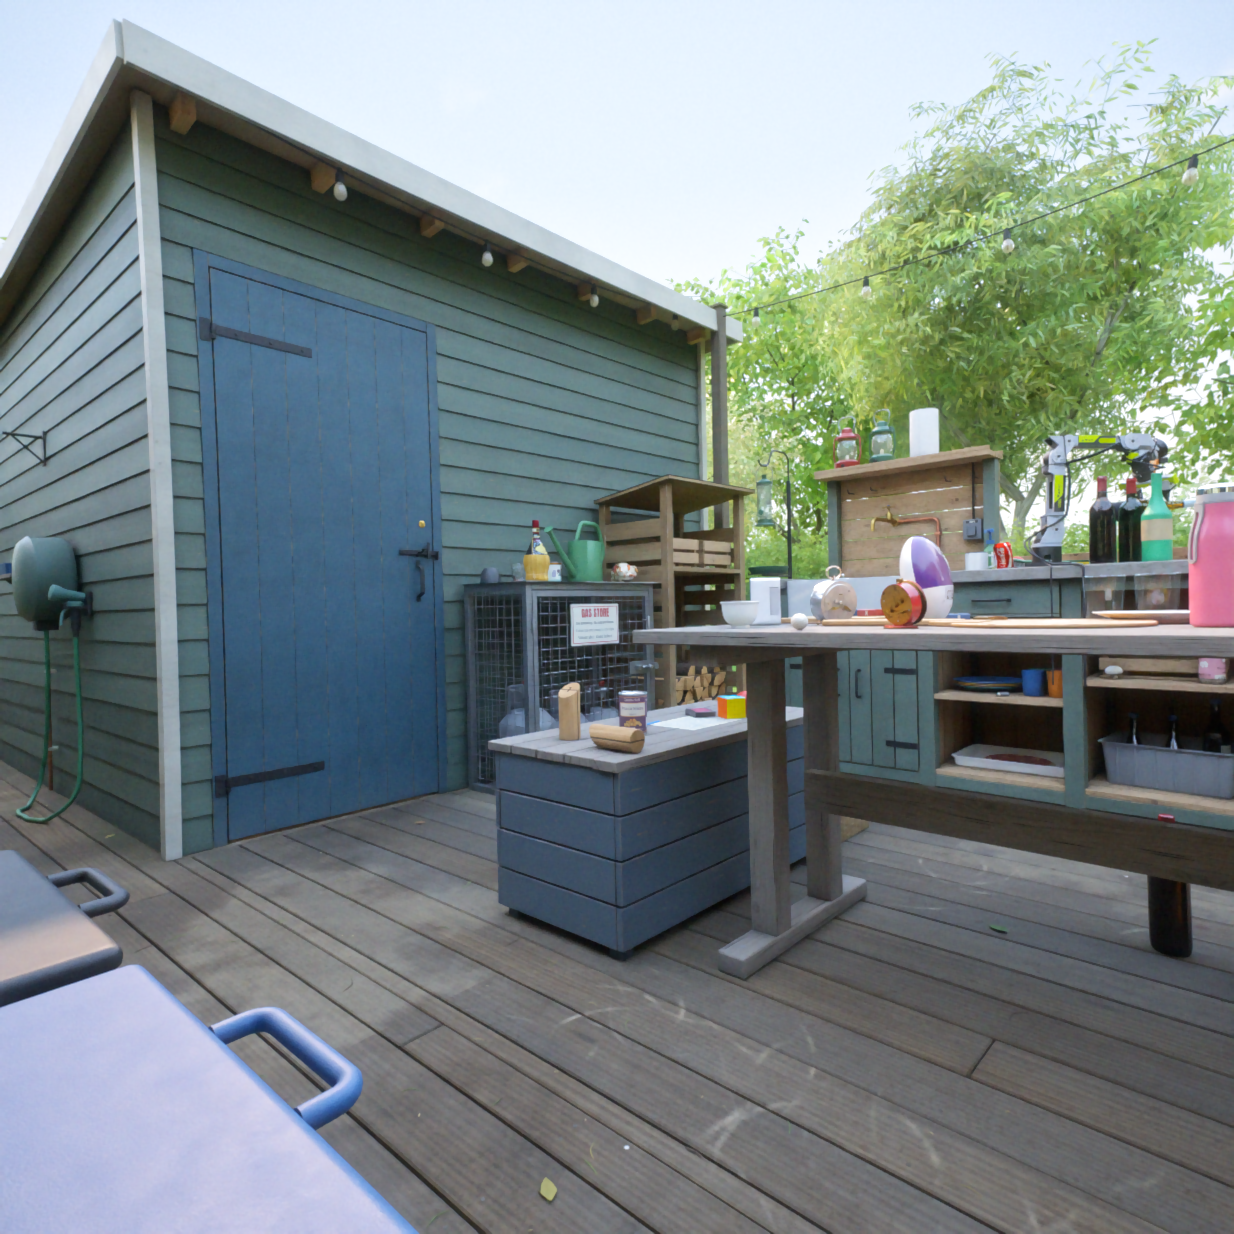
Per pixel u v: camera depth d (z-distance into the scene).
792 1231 0.972
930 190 14.205
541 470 3.695
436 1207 1.022
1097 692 2.914
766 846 1.700
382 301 3.070
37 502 3.644
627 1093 1.239
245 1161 0.299
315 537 2.850
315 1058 0.373
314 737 2.842
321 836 2.683
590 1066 1.311
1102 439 2.718
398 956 1.740
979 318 13.722
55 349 3.329
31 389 3.633
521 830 1.883
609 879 1.679
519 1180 1.063
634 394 4.216
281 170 2.784
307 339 2.838
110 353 2.805
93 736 3.109
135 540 2.673
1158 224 12.947
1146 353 12.594
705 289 27.596
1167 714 2.944
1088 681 2.632
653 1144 1.124
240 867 2.384
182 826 2.522
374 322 3.040
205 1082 0.349
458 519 3.327
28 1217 0.278
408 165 2.887
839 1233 0.969
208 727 2.577
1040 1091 1.235
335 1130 1.175
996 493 3.291
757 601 1.625
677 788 1.807
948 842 2.465
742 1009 1.481
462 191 3.068
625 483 4.151
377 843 2.582
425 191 2.935
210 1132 0.316
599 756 1.722
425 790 3.195
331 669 2.892
